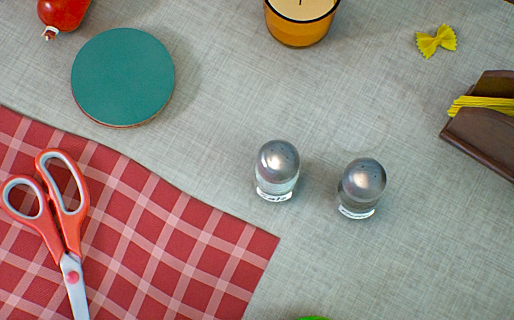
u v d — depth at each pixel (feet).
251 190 3.026
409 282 2.956
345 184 2.764
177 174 3.039
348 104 3.099
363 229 2.997
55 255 2.933
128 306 2.932
